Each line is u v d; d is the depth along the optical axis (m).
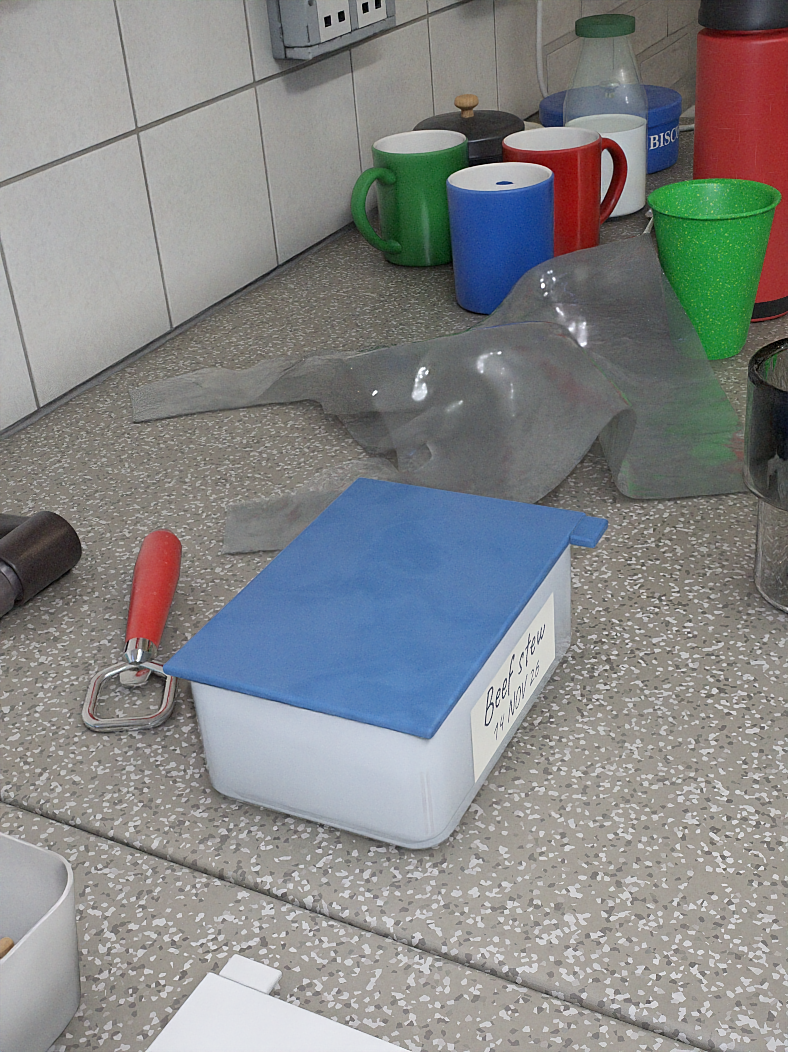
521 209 0.952
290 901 0.496
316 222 1.172
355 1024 0.441
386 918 0.480
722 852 0.495
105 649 0.647
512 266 0.972
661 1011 0.435
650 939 0.462
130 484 0.801
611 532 0.706
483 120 1.156
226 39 1.015
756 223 0.836
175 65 0.968
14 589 0.674
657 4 1.866
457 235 0.980
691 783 0.530
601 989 0.445
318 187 1.165
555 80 1.596
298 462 0.809
